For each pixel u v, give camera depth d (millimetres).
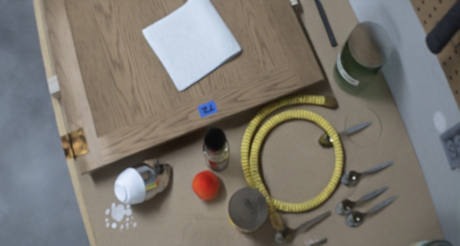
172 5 1029
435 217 962
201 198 952
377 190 972
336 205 968
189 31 1007
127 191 903
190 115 965
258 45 1004
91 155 948
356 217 965
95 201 982
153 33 1006
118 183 910
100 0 1037
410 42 865
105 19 1025
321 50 1056
